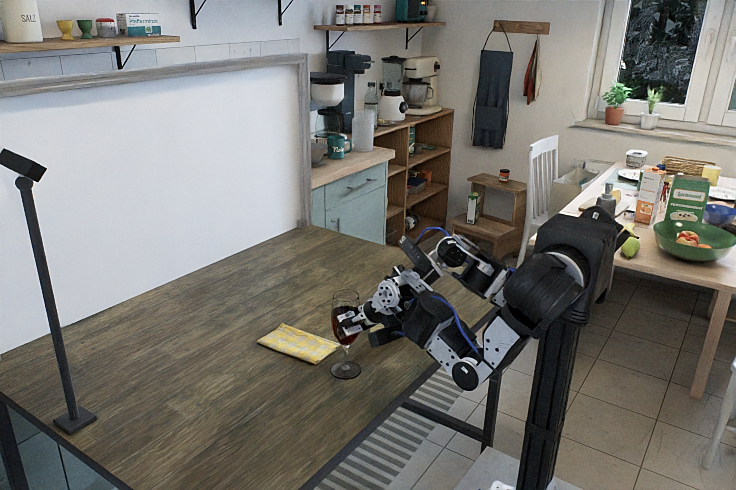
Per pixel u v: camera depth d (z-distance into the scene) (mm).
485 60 3844
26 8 1779
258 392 1317
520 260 3456
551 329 1137
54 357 1423
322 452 1149
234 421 1226
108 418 1225
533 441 1243
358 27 3090
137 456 1128
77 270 1544
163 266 1772
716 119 3358
